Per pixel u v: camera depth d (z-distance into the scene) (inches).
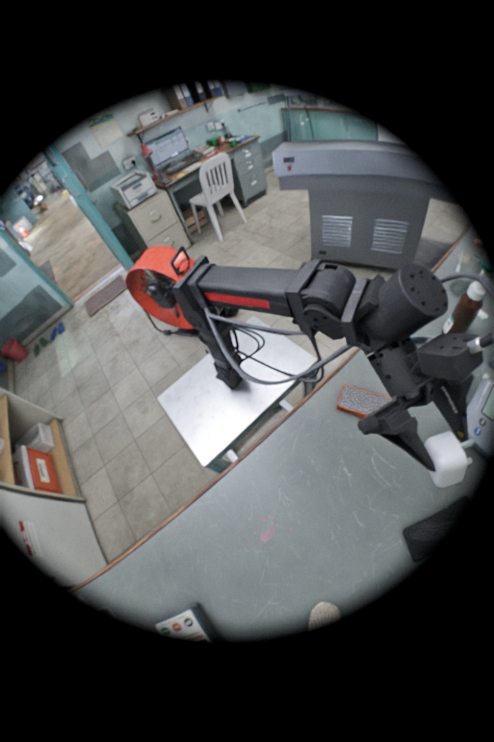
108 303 112.63
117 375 85.71
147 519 56.92
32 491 49.18
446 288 27.29
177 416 31.41
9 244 88.61
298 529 19.69
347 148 47.37
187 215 126.99
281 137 130.83
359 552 17.42
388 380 10.88
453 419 10.59
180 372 78.14
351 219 64.77
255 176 112.57
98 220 78.94
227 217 123.43
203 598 18.57
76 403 84.58
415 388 9.84
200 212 119.95
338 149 48.29
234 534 20.86
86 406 82.36
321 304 11.03
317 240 75.97
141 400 76.74
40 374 100.56
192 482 58.91
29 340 116.90
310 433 23.68
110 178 98.21
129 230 114.73
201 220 122.96
